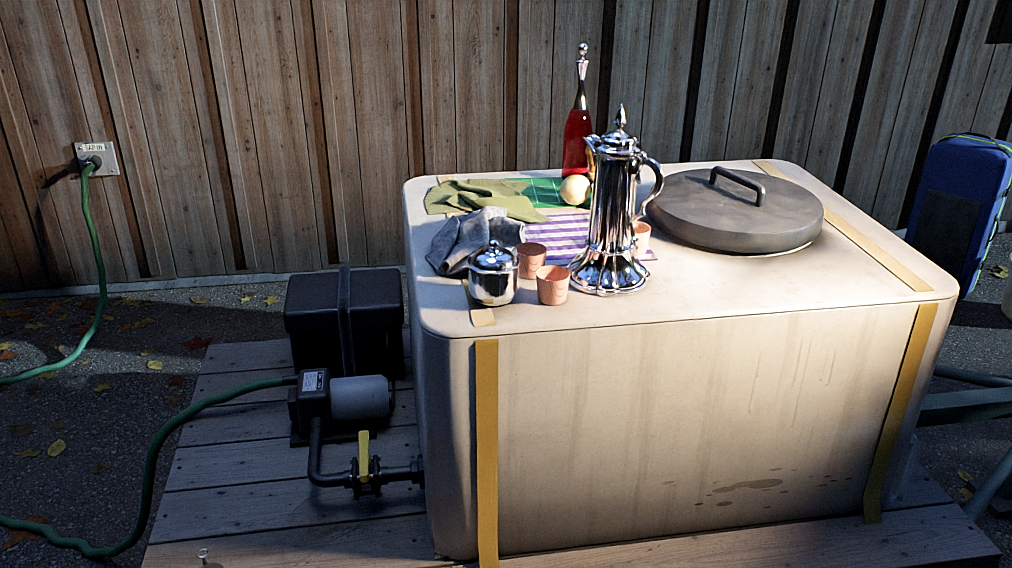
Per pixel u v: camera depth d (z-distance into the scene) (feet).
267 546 5.215
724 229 5.087
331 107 10.662
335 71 10.497
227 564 5.081
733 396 4.832
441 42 10.551
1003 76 12.226
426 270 4.922
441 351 4.355
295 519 5.428
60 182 10.581
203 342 10.308
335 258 11.783
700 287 4.775
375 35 10.366
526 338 4.371
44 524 7.426
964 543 5.318
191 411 6.292
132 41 9.909
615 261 4.672
